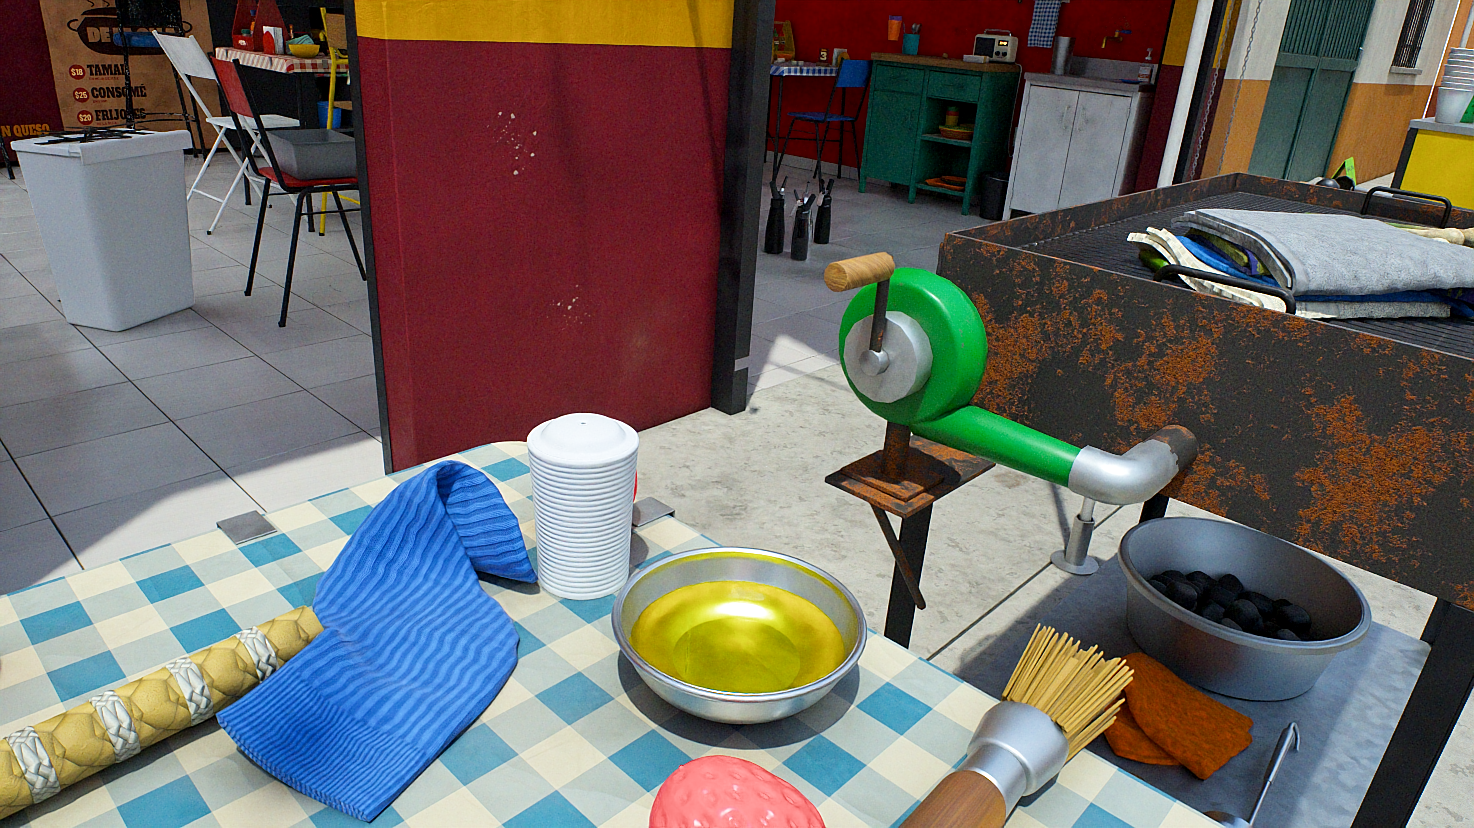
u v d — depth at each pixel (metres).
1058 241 0.981
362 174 1.818
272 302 3.219
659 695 0.348
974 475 0.839
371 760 0.321
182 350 2.752
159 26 5.441
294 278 3.493
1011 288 0.811
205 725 0.336
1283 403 0.682
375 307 1.920
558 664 0.383
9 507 1.889
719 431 2.477
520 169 1.931
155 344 2.782
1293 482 0.690
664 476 2.220
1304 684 1.244
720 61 2.242
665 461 2.293
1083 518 1.925
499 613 0.403
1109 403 0.775
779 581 0.413
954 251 0.841
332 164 2.988
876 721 0.364
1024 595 1.852
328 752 0.321
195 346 2.789
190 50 3.784
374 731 0.332
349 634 0.376
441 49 1.723
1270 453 0.696
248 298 3.242
